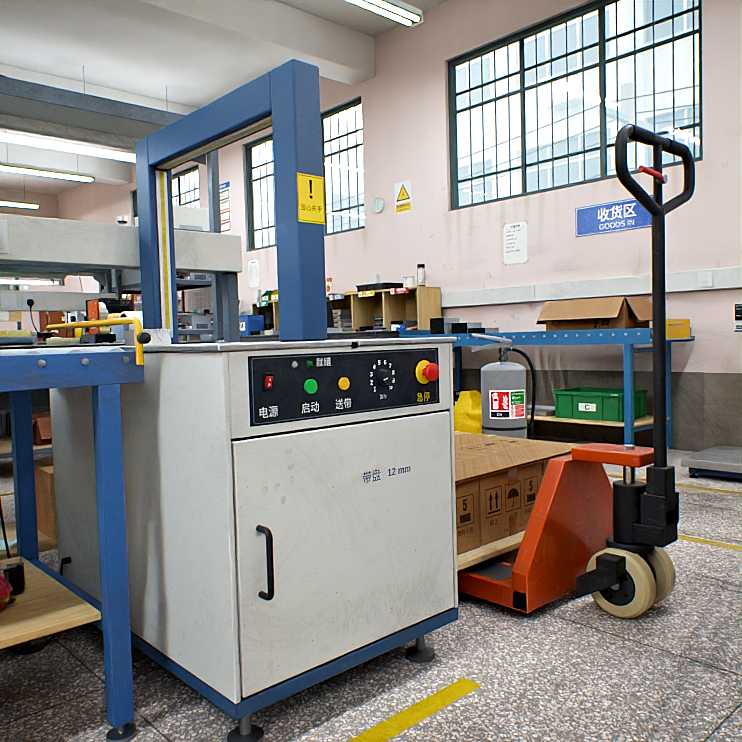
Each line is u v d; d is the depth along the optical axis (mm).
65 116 2071
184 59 6459
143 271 1986
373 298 6166
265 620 1245
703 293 4143
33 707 1445
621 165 1613
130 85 7071
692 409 4222
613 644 1660
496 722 1341
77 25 5712
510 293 5115
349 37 5895
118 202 10252
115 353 1293
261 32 5296
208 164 2320
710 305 4117
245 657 1217
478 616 1847
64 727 1366
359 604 1399
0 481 3895
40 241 1842
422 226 5791
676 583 2046
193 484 1278
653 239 1755
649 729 1303
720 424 4106
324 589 1336
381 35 6031
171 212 1978
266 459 1241
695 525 2641
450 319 5130
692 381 4213
